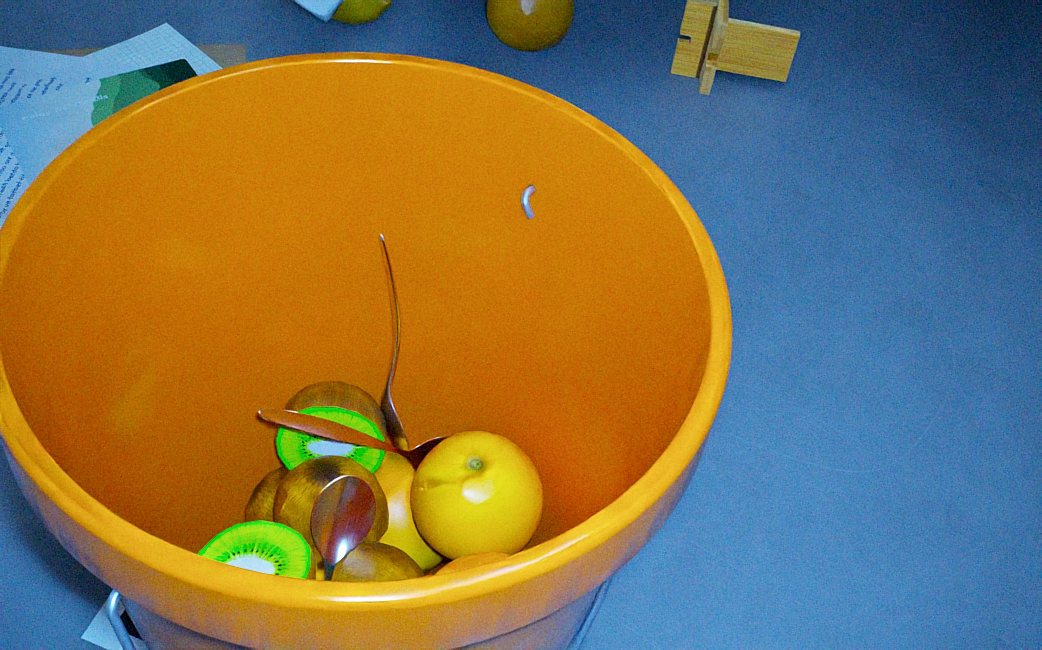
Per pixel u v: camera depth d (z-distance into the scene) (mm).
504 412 621
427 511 580
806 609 678
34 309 440
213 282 553
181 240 526
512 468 581
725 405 771
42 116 868
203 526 629
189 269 539
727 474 735
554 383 583
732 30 961
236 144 518
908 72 1042
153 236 512
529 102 511
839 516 723
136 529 352
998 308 858
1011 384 810
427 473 584
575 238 533
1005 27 1112
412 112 530
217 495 631
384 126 535
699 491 724
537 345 581
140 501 557
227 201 533
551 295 559
